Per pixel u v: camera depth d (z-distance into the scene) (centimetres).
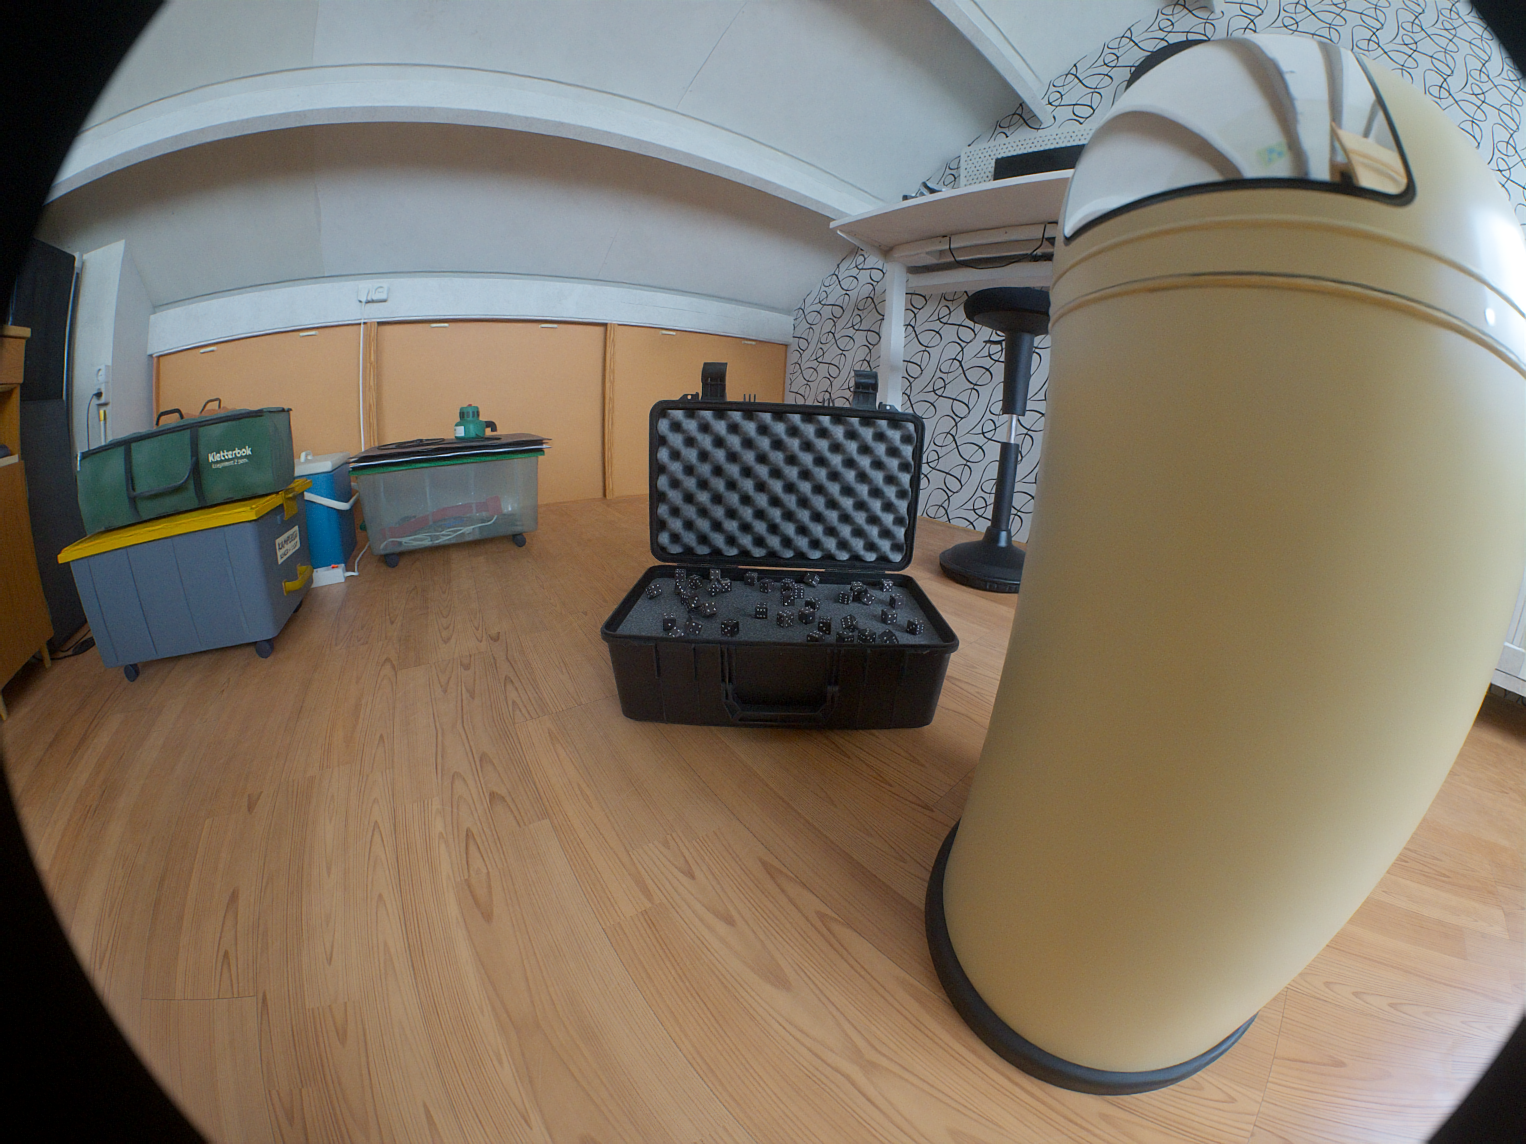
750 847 45.3
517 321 170.0
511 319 166.2
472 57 68.1
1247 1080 12.6
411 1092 11.8
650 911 35.9
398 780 42.5
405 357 140.8
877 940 35.0
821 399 255.0
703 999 28.1
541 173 120.6
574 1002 25.2
